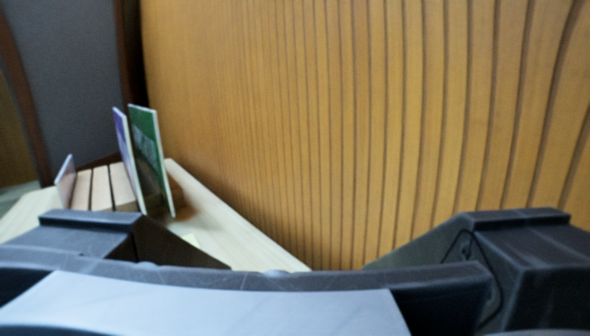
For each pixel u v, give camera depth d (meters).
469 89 0.155
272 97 0.336
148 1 0.819
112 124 0.894
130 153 0.352
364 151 0.240
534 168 0.133
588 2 0.103
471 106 0.157
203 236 0.385
